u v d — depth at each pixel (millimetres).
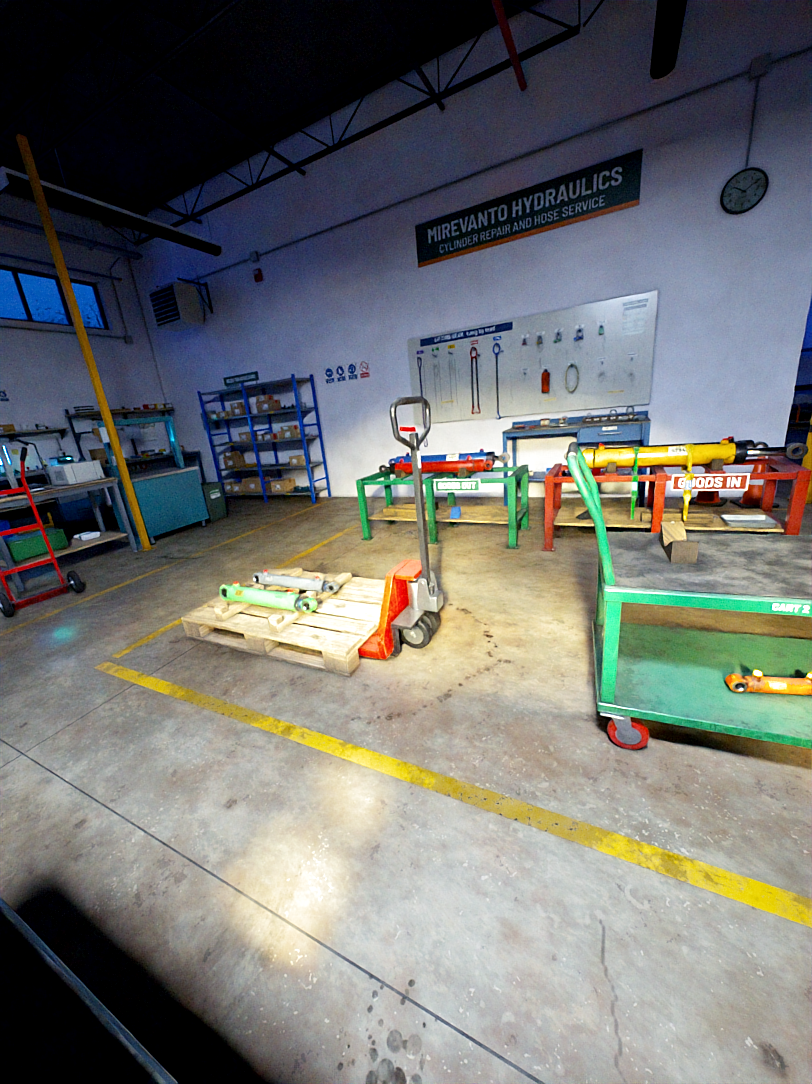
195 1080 801
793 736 1166
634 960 898
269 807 1352
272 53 3769
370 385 5527
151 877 1178
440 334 4861
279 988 917
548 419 4530
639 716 1325
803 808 1166
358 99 4511
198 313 6079
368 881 1107
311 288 5471
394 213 4711
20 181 3776
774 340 3625
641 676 1468
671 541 1350
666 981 862
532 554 3224
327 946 980
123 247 6706
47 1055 317
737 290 3632
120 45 3375
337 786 1400
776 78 3164
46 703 2035
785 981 843
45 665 2391
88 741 1743
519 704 1678
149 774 1538
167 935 1037
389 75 4093
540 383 4541
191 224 6012
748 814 1167
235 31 3525
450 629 2290
